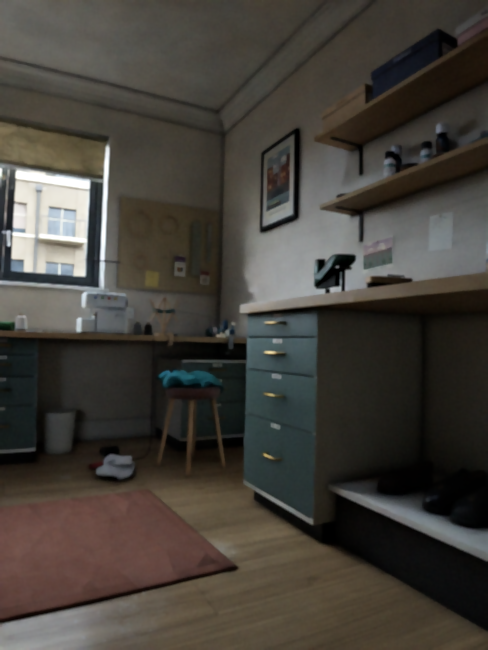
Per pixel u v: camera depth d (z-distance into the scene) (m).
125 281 3.456
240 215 3.546
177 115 3.656
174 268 3.603
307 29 2.654
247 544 1.658
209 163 3.809
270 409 1.948
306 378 1.725
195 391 2.550
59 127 3.295
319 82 2.678
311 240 2.702
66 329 3.279
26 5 2.506
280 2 2.477
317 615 1.215
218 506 2.047
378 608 1.251
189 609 1.230
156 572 1.415
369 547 1.534
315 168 2.689
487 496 1.319
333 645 1.087
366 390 1.777
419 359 1.911
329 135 2.225
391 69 1.836
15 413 2.581
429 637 1.117
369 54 2.296
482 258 1.710
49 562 1.447
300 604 1.269
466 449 1.721
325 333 1.691
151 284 3.546
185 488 2.290
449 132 1.855
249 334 2.140
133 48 2.914
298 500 1.740
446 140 1.801
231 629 1.145
